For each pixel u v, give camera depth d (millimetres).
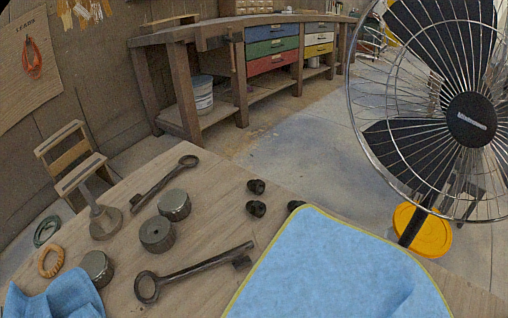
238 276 214
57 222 1154
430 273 200
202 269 212
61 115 1177
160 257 228
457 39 194
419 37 239
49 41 823
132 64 1480
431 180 357
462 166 833
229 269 220
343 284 201
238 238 246
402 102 2426
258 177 316
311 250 230
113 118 1562
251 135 1833
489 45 158
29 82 838
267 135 1825
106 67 1315
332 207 1267
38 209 1227
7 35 499
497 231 1036
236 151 1676
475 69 195
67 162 1155
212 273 216
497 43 3805
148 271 207
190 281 210
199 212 273
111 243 239
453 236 1063
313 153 1635
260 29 1527
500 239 988
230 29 1098
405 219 819
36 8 584
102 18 1072
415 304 168
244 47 1518
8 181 934
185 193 268
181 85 1263
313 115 2077
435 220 804
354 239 237
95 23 1051
